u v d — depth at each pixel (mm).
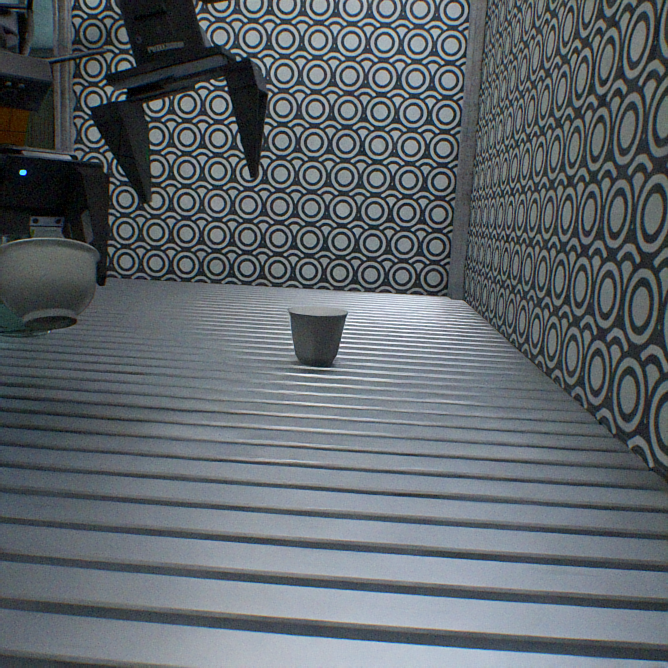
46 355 681
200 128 1363
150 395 563
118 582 277
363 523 343
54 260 454
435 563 306
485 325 1029
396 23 1300
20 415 486
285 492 376
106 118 525
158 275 1430
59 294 458
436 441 486
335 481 395
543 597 286
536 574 300
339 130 1348
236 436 466
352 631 257
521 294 847
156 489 371
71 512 337
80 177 523
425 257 1389
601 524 354
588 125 615
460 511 362
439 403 584
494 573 299
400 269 1397
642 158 486
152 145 1376
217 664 229
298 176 1371
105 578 279
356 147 1353
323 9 1303
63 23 1309
